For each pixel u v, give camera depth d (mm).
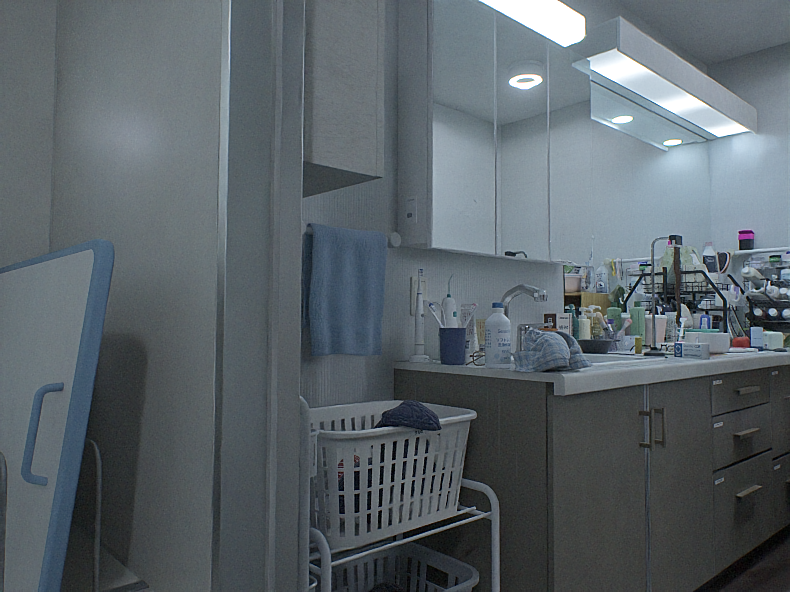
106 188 1056
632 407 1654
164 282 853
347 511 1198
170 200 848
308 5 892
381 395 1781
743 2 2810
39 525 705
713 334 2255
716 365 1970
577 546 1452
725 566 2048
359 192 1750
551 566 1390
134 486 909
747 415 2230
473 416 1407
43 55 1321
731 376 2138
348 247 1603
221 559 708
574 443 1457
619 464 1597
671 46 3192
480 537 1542
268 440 749
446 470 1374
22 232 1283
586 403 1499
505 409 1499
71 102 1240
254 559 737
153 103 908
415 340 1791
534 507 1427
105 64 1084
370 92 966
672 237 2016
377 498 1236
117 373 981
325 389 1649
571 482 1443
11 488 824
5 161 1267
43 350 821
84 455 1093
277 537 759
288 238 783
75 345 718
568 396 1447
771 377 2420
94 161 1112
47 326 826
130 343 943
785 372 2540
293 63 797
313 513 1235
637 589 1640
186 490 777
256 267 751
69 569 915
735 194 3368
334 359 1672
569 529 1431
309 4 893
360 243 1631
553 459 1397
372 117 968
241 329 735
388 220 1821
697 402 1939
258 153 758
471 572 1435
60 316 786
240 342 733
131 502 916
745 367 2143
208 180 762
